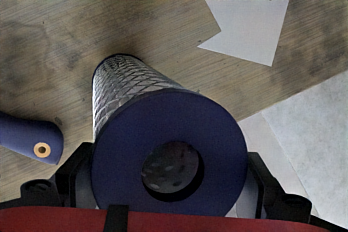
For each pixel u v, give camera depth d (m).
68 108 0.362
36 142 0.336
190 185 0.145
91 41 0.352
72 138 0.370
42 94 0.352
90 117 0.370
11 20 0.329
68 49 0.348
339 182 1.619
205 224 0.084
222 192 0.142
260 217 0.124
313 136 1.520
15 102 0.348
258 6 0.384
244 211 0.143
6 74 0.339
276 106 1.441
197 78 0.388
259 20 0.388
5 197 0.367
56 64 0.349
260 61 0.400
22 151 0.337
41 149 0.350
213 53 0.386
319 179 1.585
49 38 0.342
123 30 0.357
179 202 0.138
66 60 0.350
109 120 0.127
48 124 0.342
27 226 0.077
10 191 0.367
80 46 0.351
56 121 0.362
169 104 0.128
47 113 0.358
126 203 0.133
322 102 1.491
